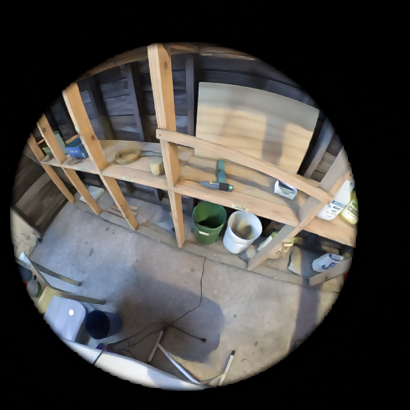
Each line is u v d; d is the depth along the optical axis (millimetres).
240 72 577
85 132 686
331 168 396
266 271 1240
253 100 585
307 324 899
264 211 645
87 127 684
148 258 1421
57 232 1637
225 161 880
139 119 963
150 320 1076
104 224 1689
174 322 1065
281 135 641
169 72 373
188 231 1590
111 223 1694
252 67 519
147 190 1837
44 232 1642
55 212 1806
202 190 740
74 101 526
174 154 645
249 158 453
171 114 498
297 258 1281
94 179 2146
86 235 1601
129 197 1942
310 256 1305
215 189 741
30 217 1449
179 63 628
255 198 695
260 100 570
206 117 741
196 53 528
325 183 434
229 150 461
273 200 684
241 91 577
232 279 1261
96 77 795
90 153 783
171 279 1291
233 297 1164
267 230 1398
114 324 905
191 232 1581
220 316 1076
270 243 912
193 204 1571
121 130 1210
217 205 1350
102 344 905
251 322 1016
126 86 837
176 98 834
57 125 1393
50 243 1534
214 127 765
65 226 1693
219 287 1227
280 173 442
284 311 1026
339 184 361
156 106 439
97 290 1221
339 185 364
